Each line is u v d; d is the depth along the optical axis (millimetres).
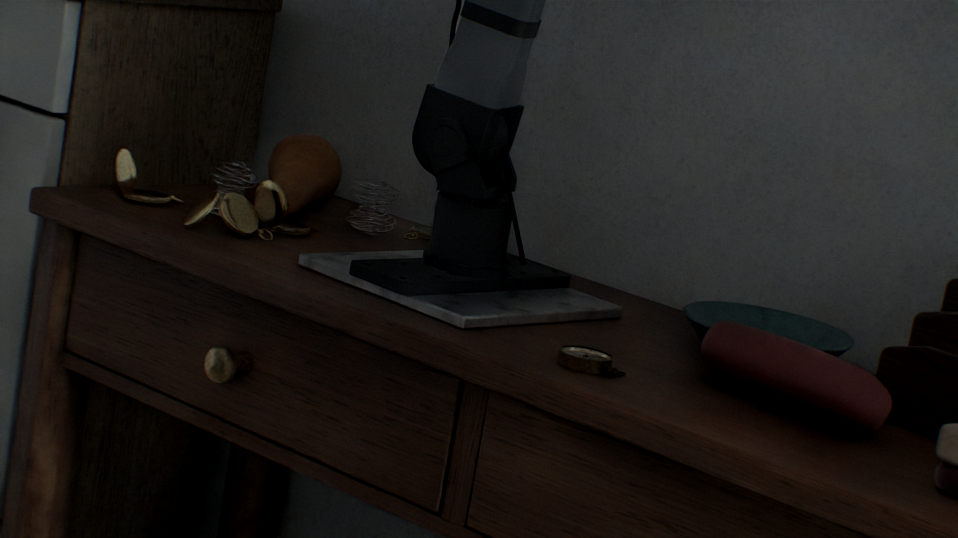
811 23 1769
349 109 2105
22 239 1989
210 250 1744
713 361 1568
